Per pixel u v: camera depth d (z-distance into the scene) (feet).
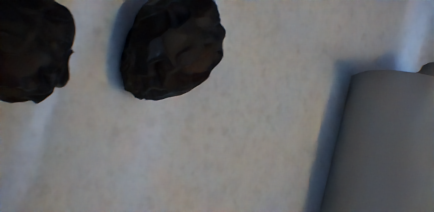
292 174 0.718
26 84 0.451
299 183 0.727
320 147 0.746
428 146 0.676
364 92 0.728
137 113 0.581
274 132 0.695
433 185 0.672
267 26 0.677
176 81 0.541
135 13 0.572
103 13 0.551
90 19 0.544
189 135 0.621
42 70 0.453
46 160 0.528
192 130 0.623
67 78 0.481
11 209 0.511
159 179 0.602
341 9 0.752
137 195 0.587
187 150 0.621
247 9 0.657
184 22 0.530
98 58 0.552
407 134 0.681
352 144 0.720
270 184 0.697
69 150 0.540
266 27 0.676
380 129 0.696
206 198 0.641
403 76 0.697
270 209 0.700
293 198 0.722
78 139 0.545
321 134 0.745
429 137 0.677
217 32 0.548
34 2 0.454
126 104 0.573
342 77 0.762
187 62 0.535
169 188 0.610
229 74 0.648
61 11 0.463
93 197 0.558
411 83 0.690
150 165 0.594
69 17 0.464
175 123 0.609
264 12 0.673
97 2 0.547
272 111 0.691
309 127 0.731
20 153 0.513
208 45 0.543
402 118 0.686
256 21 0.666
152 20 0.530
